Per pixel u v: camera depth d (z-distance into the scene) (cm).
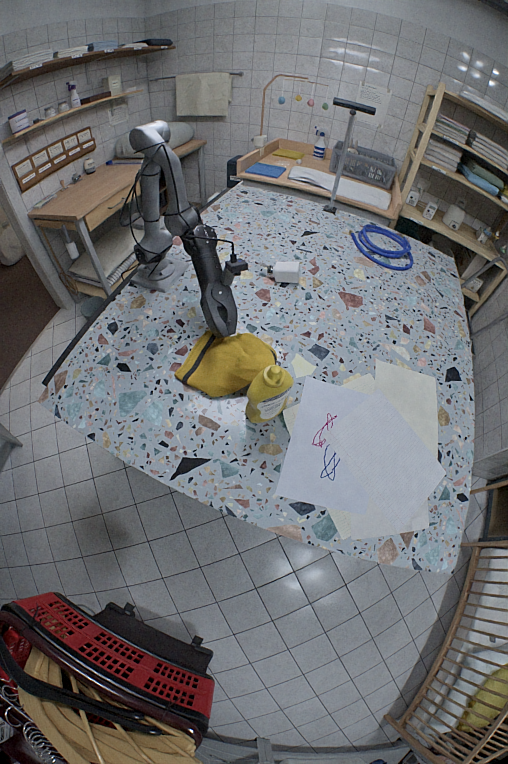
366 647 84.6
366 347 74.2
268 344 72.6
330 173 137.5
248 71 113.5
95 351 69.1
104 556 105.6
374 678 72.0
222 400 64.2
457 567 103.9
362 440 60.2
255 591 103.7
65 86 78.2
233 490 54.0
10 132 70.0
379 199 120.6
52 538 105.2
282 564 111.3
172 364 68.3
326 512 52.2
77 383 64.0
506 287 125.7
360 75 94.9
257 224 102.8
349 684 71.6
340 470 56.8
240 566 110.1
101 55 68.1
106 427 58.9
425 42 54.9
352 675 75.1
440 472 56.3
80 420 59.1
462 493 53.3
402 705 55.5
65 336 170.8
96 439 57.2
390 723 43.9
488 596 71.3
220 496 53.2
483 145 78.7
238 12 70.7
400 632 87.2
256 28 81.5
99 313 76.4
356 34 69.2
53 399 61.1
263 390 49.6
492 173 87.7
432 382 69.5
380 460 57.9
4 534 99.0
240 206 110.6
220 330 61.8
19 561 93.1
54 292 167.2
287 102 128.6
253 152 128.4
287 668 80.2
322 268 90.4
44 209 112.3
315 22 69.2
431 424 62.9
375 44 71.2
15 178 91.9
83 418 59.4
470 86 65.5
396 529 49.7
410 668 72.1
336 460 57.9
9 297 191.2
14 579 86.1
